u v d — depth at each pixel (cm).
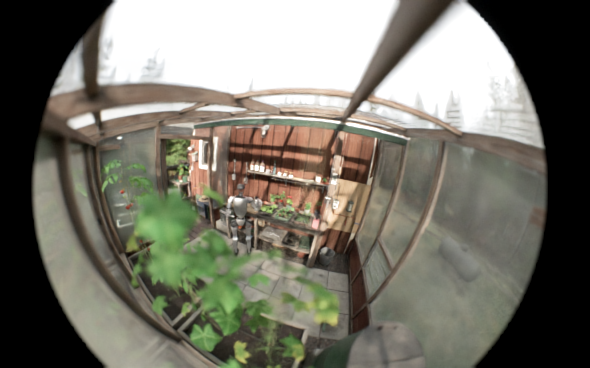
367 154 190.6
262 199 268.0
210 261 36.1
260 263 198.2
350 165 203.4
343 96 53.3
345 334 87.1
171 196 26.7
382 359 16.6
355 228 221.2
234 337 60.8
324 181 215.6
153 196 23.1
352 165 202.4
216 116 136.8
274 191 255.6
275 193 255.9
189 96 42.4
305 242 220.5
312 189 232.2
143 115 56.8
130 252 86.2
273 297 139.6
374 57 16.1
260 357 47.8
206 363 27.2
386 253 103.3
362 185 202.4
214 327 64.1
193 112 104.7
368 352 22.3
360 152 194.5
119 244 70.9
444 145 49.0
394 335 26.1
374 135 101.2
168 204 25.6
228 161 274.2
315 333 92.3
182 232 25.6
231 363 12.0
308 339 85.0
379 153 180.3
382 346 22.9
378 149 181.8
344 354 26.2
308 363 49.0
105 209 57.6
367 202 203.3
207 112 121.9
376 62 15.6
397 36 6.0
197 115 110.8
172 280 18.9
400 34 5.3
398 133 120.3
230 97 67.3
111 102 11.9
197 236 225.3
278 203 241.4
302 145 220.1
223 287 25.3
